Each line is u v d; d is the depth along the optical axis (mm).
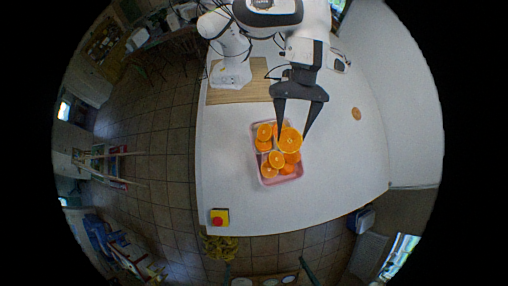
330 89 589
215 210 435
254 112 554
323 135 533
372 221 840
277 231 449
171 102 1534
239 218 464
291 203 475
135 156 1379
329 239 1136
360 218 925
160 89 1597
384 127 544
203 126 543
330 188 483
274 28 132
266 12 100
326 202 470
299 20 106
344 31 619
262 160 508
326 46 130
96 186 1209
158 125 1466
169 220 1212
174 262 1047
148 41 911
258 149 467
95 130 1501
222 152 520
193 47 1216
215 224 387
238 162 511
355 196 466
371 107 577
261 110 556
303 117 550
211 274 1034
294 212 466
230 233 449
